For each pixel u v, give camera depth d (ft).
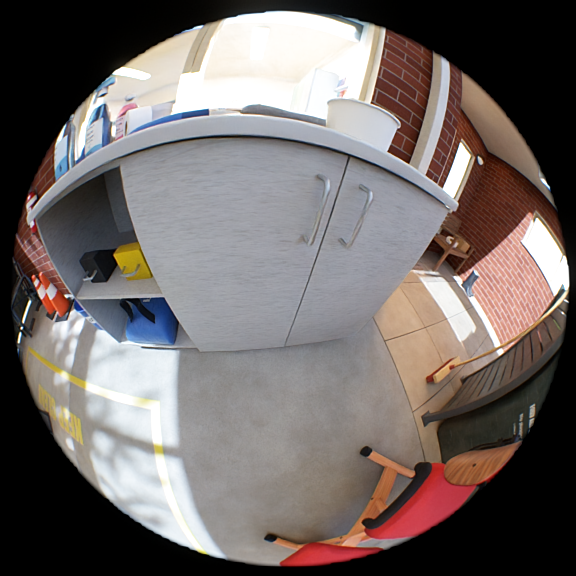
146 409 1.580
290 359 2.751
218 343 2.090
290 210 0.952
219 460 1.418
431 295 4.834
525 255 2.148
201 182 0.703
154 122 0.419
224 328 1.819
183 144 0.516
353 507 0.903
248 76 4.956
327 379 2.590
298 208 0.951
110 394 1.415
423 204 1.014
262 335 2.114
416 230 1.228
